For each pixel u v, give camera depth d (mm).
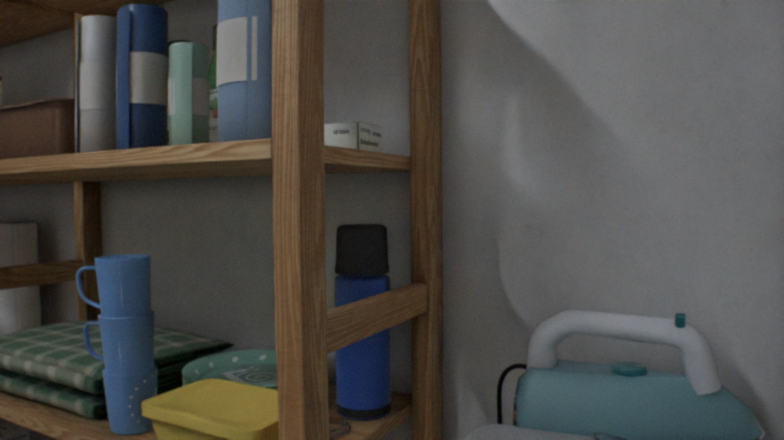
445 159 886
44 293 1330
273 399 709
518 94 835
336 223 972
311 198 584
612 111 780
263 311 1044
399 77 914
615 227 784
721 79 719
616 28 773
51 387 844
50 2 1076
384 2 921
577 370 699
